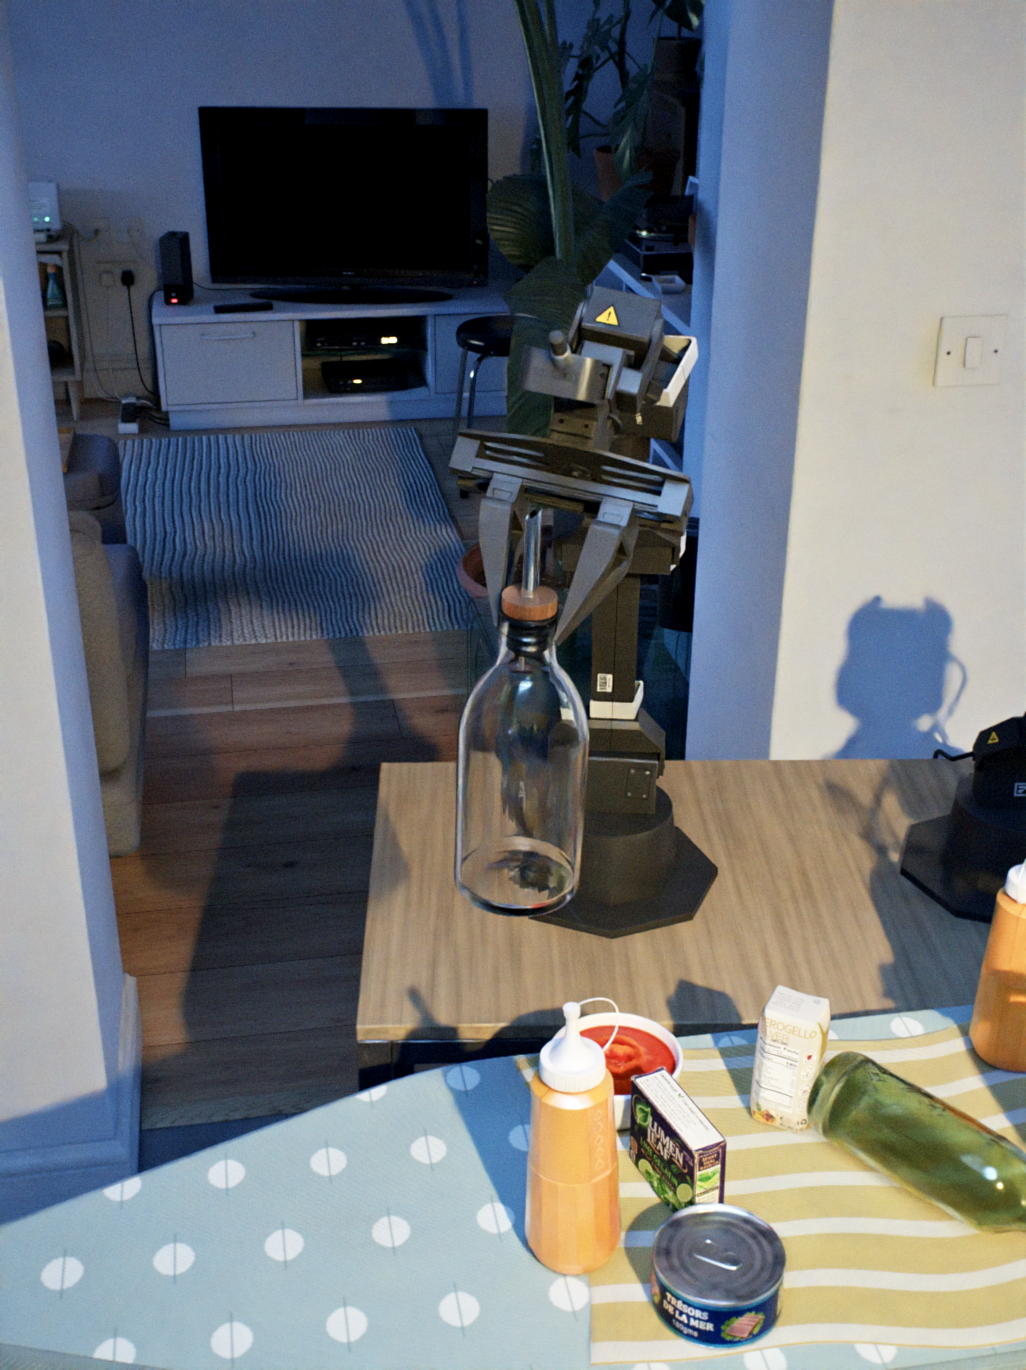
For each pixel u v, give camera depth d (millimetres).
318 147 5473
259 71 5620
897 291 1925
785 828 1695
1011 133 1867
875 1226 1111
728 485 2270
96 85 5547
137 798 2719
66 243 5443
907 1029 1304
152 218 5767
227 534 4712
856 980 1460
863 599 2099
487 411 5810
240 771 3469
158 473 5194
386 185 5525
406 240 5605
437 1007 1421
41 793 2008
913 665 2156
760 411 2112
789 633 2101
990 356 1973
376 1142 1182
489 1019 1406
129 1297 1050
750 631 2220
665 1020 1406
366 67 5677
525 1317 1038
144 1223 1108
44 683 1946
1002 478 2059
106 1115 2238
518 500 1004
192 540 4663
